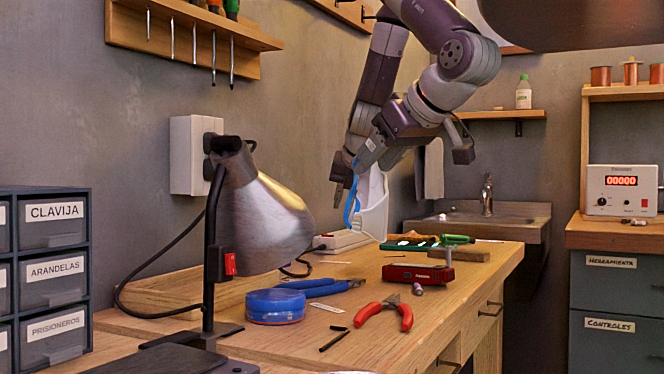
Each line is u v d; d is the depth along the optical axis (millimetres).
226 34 868
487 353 1350
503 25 803
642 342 1205
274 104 1076
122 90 735
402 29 1026
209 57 874
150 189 785
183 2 744
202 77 882
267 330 629
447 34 708
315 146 1234
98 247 705
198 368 429
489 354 1348
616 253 1223
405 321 627
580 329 1258
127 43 723
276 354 552
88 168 689
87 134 687
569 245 1236
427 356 619
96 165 700
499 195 1930
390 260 1106
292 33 1133
